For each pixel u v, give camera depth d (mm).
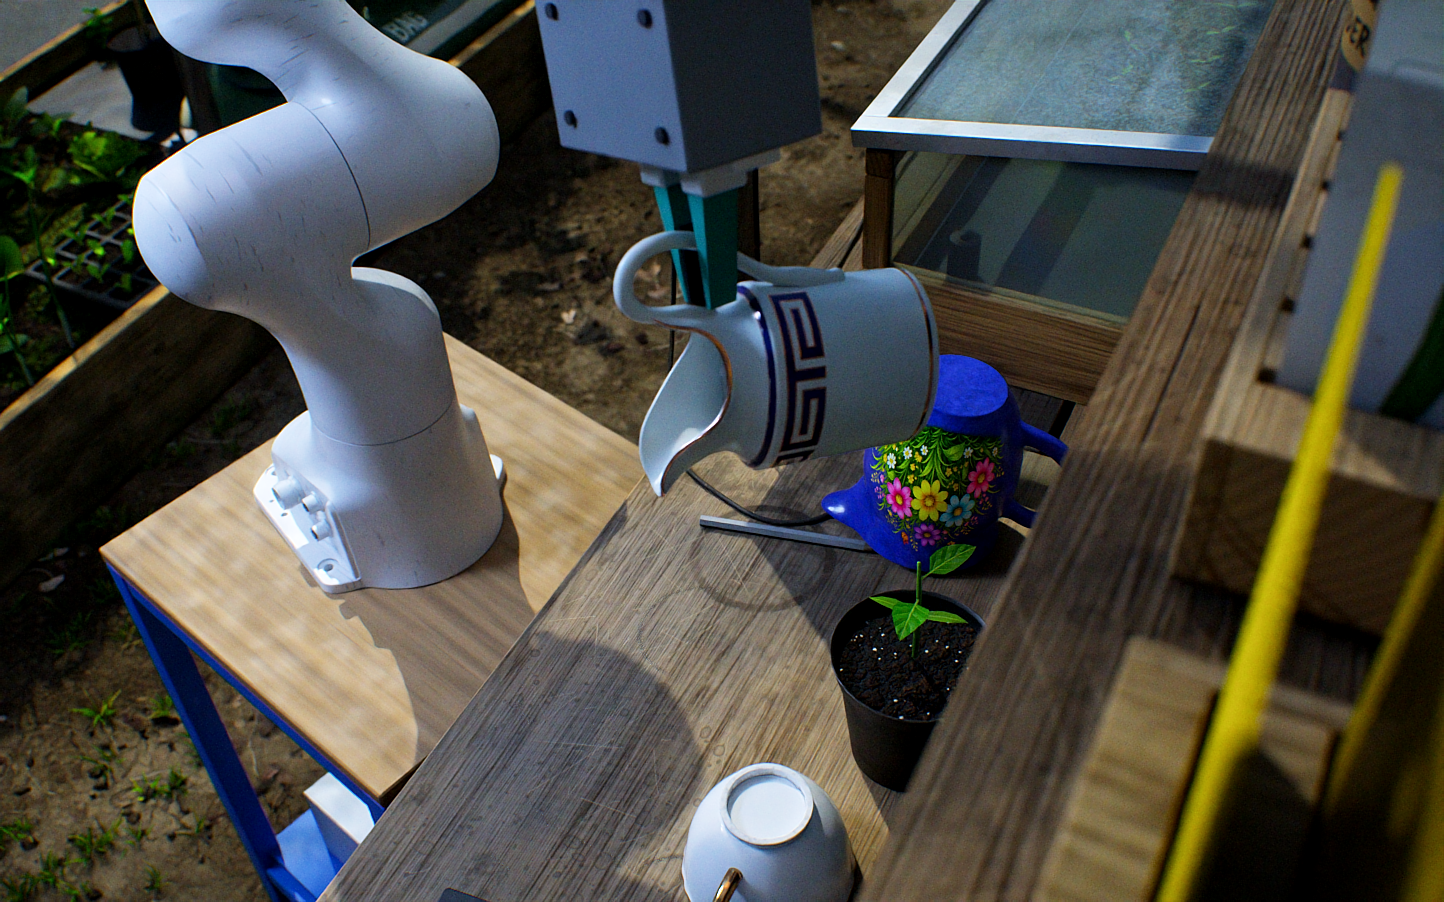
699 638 895
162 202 870
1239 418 321
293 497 1138
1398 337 308
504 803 811
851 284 596
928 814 309
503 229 2604
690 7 481
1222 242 463
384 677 1065
